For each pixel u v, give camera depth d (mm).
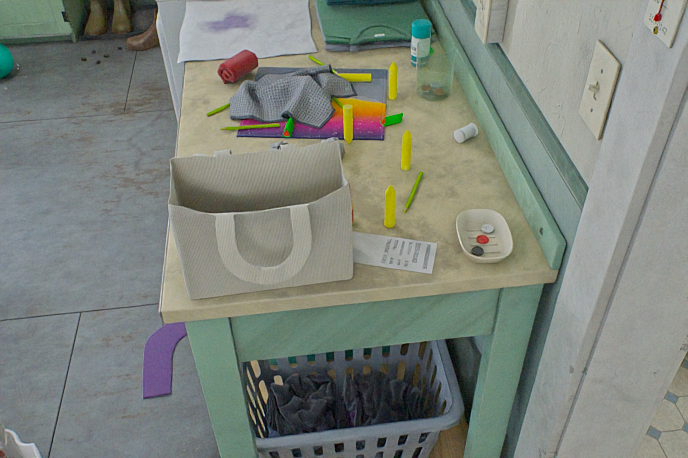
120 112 3169
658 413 1947
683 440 1884
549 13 1072
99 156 2913
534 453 1289
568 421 1158
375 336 1201
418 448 1716
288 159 1063
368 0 1774
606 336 1006
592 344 1024
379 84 1566
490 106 1382
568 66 1020
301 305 1100
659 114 754
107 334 2191
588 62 955
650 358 1059
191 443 1898
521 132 1245
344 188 976
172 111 3169
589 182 987
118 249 2484
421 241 1176
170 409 1980
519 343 1252
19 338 2186
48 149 2956
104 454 1879
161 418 1959
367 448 1583
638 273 919
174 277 1123
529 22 1157
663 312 984
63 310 2270
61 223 2595
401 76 1596
